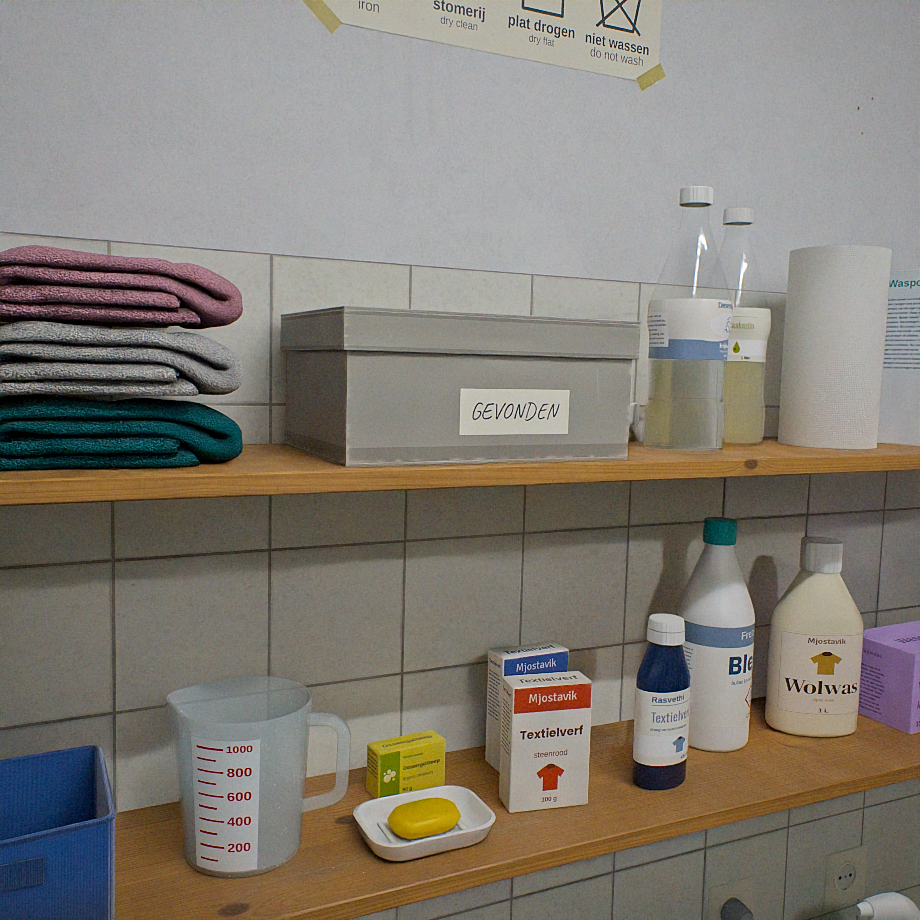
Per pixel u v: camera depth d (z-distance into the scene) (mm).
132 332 678
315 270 926
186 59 853
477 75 981
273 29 884
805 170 1195
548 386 816
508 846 850
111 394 673
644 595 1153
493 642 1063
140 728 898
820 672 1112
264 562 934
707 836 1241
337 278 937
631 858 1187
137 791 903
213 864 784
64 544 850
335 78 915
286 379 902
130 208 845
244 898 759
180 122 856
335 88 916
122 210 842
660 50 1078
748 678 1072
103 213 836
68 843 697
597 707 1139
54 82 808
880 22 1223
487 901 1097
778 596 1253
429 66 957
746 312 1017
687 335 908
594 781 987
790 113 1174
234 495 684
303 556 952
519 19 994
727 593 1057
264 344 911
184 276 705
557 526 1085
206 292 725
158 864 807
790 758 1061
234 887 775
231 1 865
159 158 852
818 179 1206
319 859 820
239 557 923
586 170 1052
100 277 670
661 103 1087
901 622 1367
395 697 1015
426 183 968
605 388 843
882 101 1240
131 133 839
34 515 837
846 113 1215
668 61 1085
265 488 693
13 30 791
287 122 899
